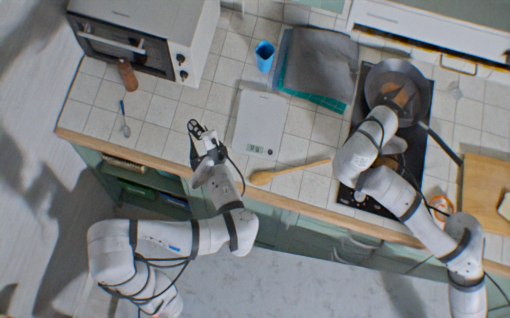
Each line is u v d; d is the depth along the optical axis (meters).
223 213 1.155
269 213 1.908
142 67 1.753
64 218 1.981
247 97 1.757
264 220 2.010
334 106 1.759
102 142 1.712
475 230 1.111
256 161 1.697
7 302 1.680
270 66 1.793
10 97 1.443
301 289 1.723
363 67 1.819
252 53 1.838
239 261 1.752
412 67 1.778
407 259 1.862
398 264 1.953
